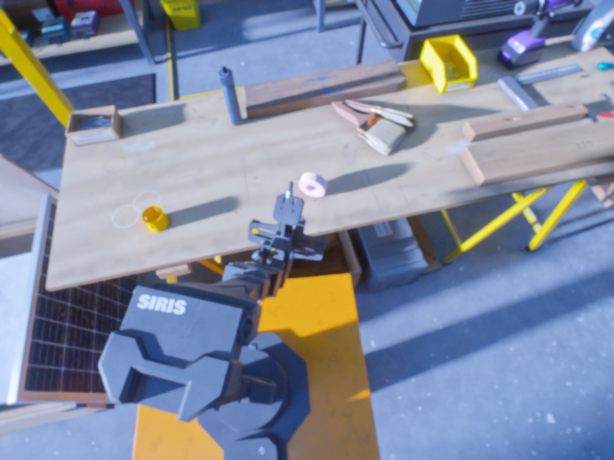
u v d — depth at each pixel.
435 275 1.579
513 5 1.200
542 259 1.605
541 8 0.951
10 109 2.184
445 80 1.086
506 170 0.878
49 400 0.971
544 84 1.087
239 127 1.024
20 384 0.903
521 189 0.895
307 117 1.038
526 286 1.543
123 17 2.348
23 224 1.413
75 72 2.351
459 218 1.722
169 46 2.448
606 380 1.348
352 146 0.978
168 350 0.252
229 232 0.852
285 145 0.986
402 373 1.381
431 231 1.690
